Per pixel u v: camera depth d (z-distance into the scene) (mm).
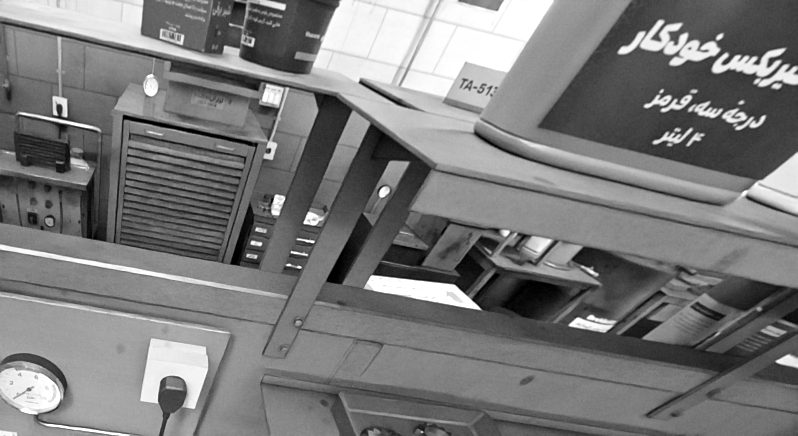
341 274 2633
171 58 377
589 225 253
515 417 627
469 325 556
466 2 1976
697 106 252
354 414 580
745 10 222
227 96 1816
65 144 2098
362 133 2413
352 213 435
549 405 659
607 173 285
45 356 586
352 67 2186
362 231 2462
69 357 585
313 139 448
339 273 2662
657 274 2322
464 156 261
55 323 538
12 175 2083
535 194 241
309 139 448
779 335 715
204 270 538
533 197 243
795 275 271
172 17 428
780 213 322
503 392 643
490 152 290
